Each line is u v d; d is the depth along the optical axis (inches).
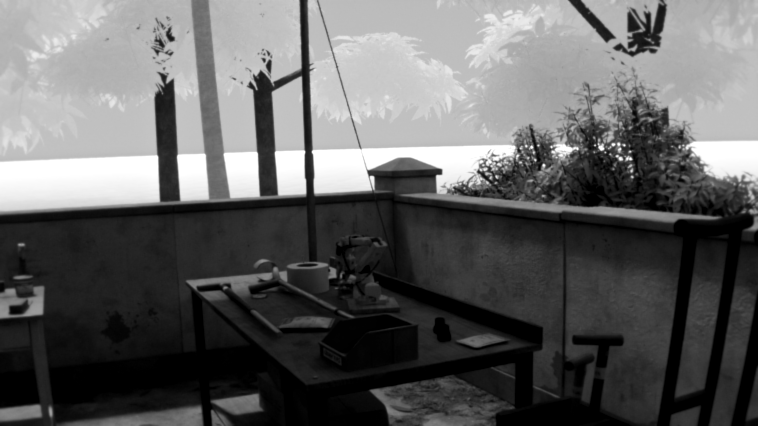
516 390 74.65
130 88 583.68
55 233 141.08
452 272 150.82
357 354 66.30
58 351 142.54
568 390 118.30
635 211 108.95
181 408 135.33
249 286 103.82
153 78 590.78
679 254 94.93
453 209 148.89
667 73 536.72
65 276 142.42
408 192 174.43
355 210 169.21
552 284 120.63
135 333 149.26
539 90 543.52
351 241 94.74
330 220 166.72
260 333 80.98
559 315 119.34
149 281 149.93
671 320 96.77
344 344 72.11
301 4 137.66
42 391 99.35
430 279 159.75
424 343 75.13
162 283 151.14
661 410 47.92
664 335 98.08
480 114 589.82
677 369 47.41
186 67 641.26
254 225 159.13
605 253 108.57
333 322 85.56
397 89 719.40
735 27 546.58
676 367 47.31
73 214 141.79
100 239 145.05
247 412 112.12
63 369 142.97
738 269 85.94
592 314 112.03
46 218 139.53
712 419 90.24
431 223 157.64
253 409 113.48
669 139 218.77
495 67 586.85
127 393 143.97
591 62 533.83
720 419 88.98
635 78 222.49
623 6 569.49
